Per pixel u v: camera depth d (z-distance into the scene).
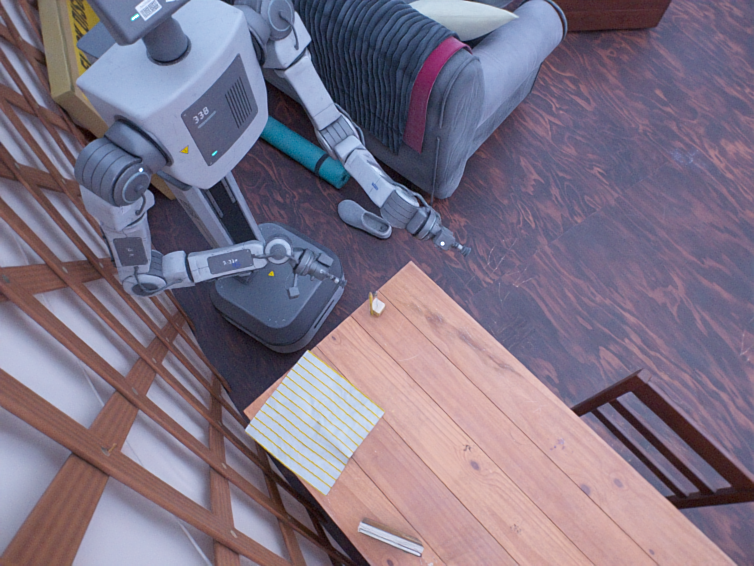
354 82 1.850
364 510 1.180
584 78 2.619
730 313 2.125
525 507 1.173
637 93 2.574
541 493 1.183
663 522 1.153
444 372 1.297
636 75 2.619
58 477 0.529
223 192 1.514
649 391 1.202
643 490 1.179
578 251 2.251
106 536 0.587
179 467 0.990
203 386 1.781
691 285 2.177
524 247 2.265
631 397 2.007
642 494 1.176
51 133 1.558
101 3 0.704
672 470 1.901
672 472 1.898
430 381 1.289
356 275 2.236
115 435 0.742
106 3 0.707
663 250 2.242
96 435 0.656
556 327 2.123
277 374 2.079
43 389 0.717
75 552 0.460
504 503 1.178
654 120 2.508
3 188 1.095
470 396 1.272
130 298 1.399
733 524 1.825
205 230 1.617
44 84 1.706
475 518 1.169
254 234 1.814
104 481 0.611
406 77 1.624
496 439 1.232
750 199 2.327
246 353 2.116
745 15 2.761
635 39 2.712
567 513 1.166
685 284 2.179
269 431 1.252
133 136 0.897
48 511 0.470
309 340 2.056
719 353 2.063
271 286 1.945
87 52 0.974
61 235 1.288
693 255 2.229
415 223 1.106
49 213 1.180
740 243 2.245
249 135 1.126
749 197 2.331
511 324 2.133
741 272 2.193
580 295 2.173
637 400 2.002
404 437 1.239
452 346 1.322
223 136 1.044
